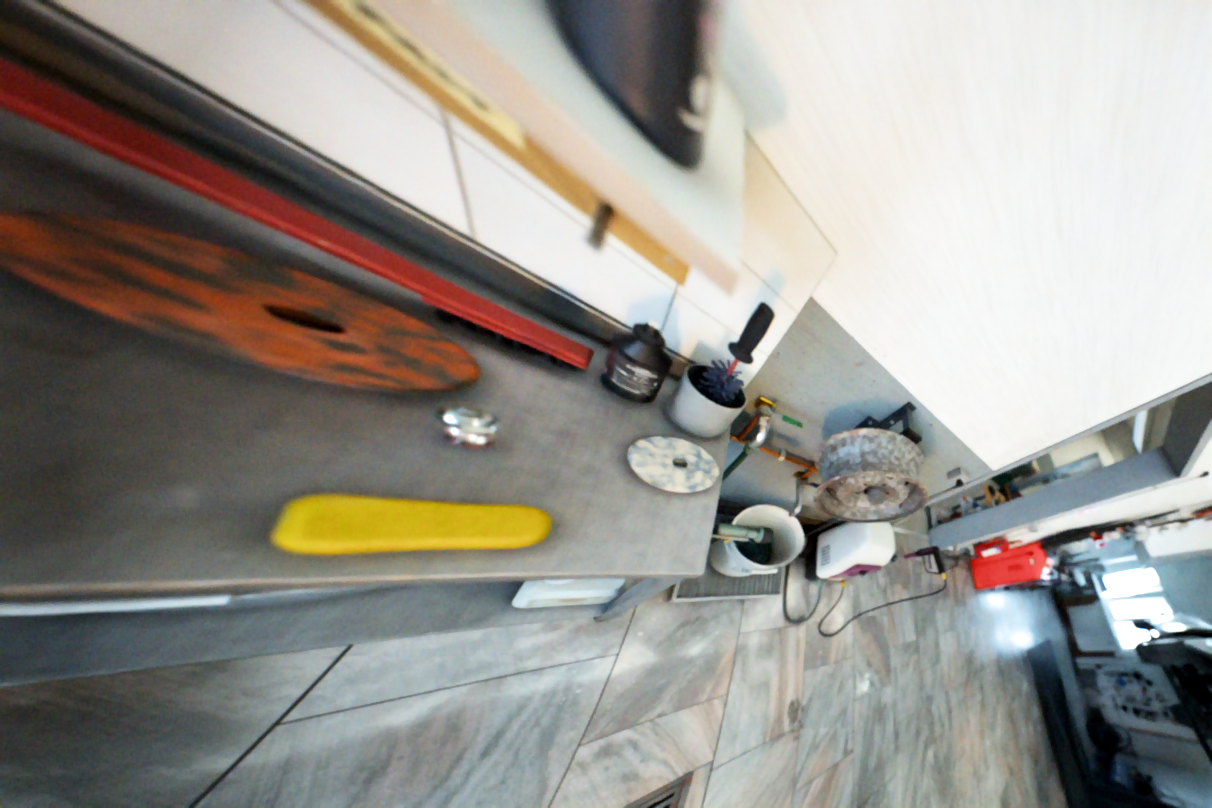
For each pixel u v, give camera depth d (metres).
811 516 1.602
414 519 0.402
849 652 1.753
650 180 0.254
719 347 0.638
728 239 0.295
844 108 0.404
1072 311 0.673
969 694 2.703
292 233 0.437
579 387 0.562
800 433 0.929
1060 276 0.602
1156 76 0.435
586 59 0.243
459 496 0.446
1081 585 7.052
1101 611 6.874
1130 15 0.399
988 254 0.546
